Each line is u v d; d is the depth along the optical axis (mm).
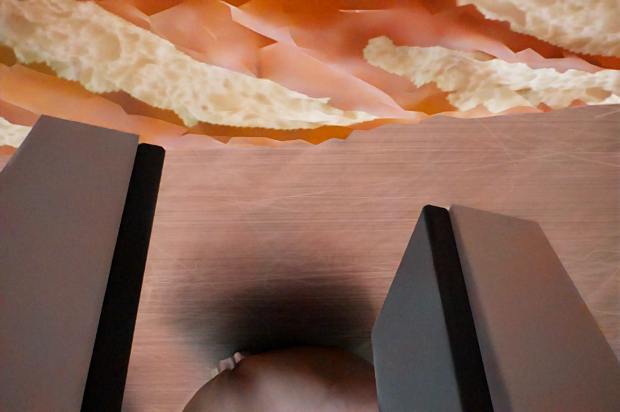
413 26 108
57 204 61
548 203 190
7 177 62
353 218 192
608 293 224
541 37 111
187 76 116
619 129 170
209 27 107
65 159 66
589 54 113
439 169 179
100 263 57
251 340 237
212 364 248
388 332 77
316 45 108
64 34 109
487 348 62
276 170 177
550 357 62
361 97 118
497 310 65
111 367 53
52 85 112
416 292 72
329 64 111
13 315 52
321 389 213
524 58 114
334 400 212
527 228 76
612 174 182
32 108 115
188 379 256
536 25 109
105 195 64
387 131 168
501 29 110
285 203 186
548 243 74
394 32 109
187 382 258
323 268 208
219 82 117
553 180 183
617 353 253
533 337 63
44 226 59
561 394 59
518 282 68
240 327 231
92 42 110
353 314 227
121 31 109
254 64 113
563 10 107
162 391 263
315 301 221
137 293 59
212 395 219
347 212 190
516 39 111
